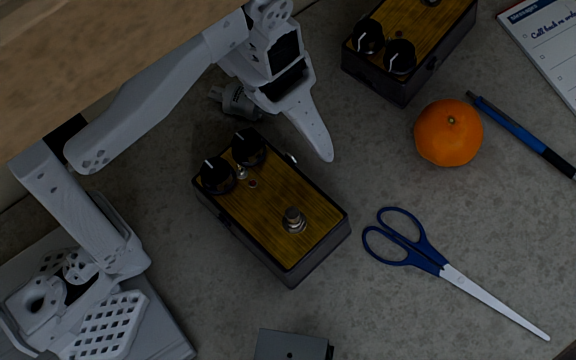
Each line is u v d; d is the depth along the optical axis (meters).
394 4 0.709
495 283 0.644
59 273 0.597
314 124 0.557
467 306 0.639
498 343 0.625
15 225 0.704
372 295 0.650
